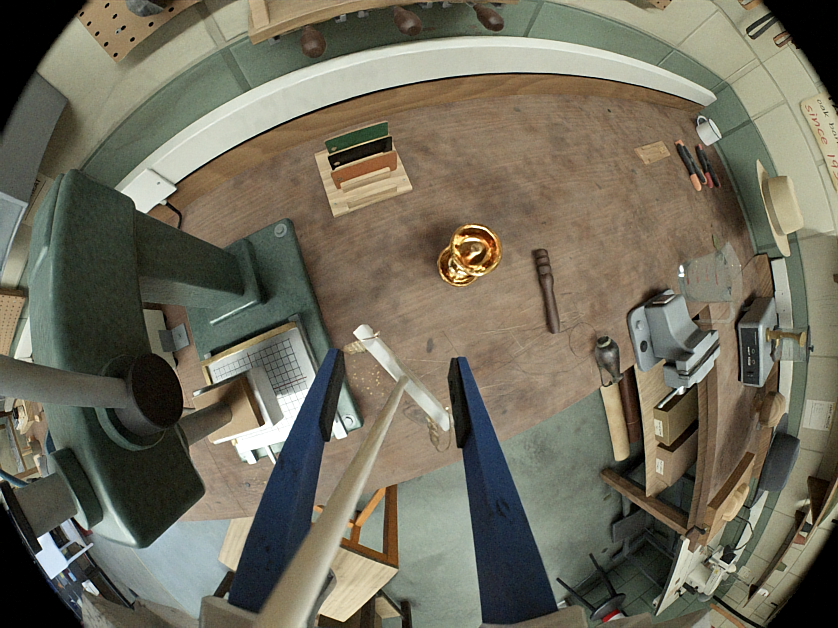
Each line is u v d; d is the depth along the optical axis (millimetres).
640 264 471
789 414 394
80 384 52
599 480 1382
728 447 511
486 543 51
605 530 1386
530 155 454
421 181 433
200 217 395
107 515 52
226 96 248
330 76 281
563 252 453
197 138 260
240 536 533
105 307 99
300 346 359
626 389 1322
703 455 592
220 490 382
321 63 269
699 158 516
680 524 671
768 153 306
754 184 441
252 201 406
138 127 184
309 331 384
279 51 222
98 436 67
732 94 321
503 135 451
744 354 477
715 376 507
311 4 139
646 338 452
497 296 439
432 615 1255
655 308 420
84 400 53
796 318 377
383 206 427
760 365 411
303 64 264
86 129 103
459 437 80
